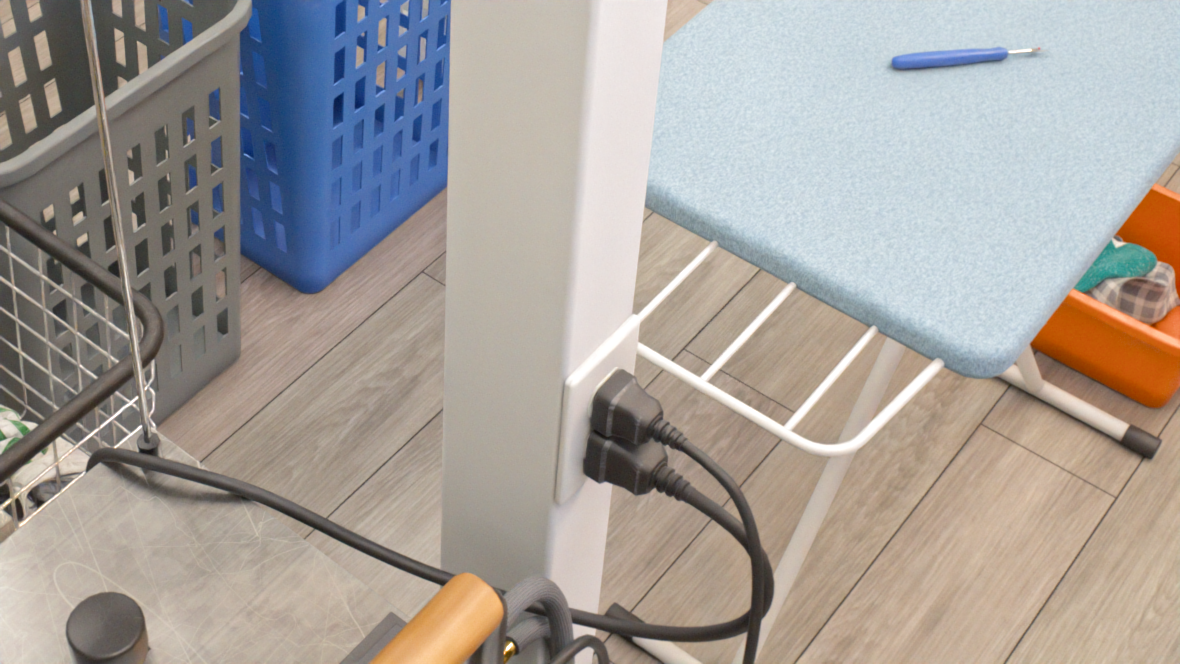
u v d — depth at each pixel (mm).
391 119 2426
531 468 1096
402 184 2543
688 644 2067
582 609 1227
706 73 1481
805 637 2071
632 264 1031
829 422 2311
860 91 1459
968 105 1443
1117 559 2142
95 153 1938
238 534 1139
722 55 1498
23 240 1915
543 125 926
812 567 2143
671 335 2431
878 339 2417
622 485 1079
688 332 2434
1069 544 2160
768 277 2510
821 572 2137
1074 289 2276
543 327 1015
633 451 1066
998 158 1394
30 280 1959
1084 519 2187
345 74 2274
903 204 1357
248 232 2511
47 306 2004
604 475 1083
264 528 1142
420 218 2615
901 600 2106
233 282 2302
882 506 2208
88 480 1174
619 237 999
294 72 2216
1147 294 2345
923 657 2047
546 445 1072
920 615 2090
